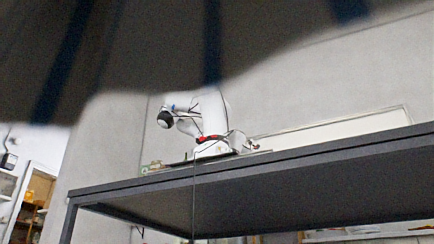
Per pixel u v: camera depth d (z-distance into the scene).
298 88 3.697
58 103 0.132
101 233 3.198
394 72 3.282
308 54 3.893
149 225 1.776
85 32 0.158
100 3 0.172
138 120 4.360
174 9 0.128
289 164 0.971
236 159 1.054
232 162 1.056
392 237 2.056
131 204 1.449
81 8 0.167
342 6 0.079
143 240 3.532
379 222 1.745
